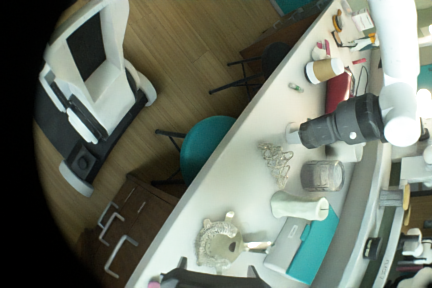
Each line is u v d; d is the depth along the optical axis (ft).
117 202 2.045
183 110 3.721
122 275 0.847
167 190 3.268
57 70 0.505
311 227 1.297
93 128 1.057
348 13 3.482
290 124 1.619
